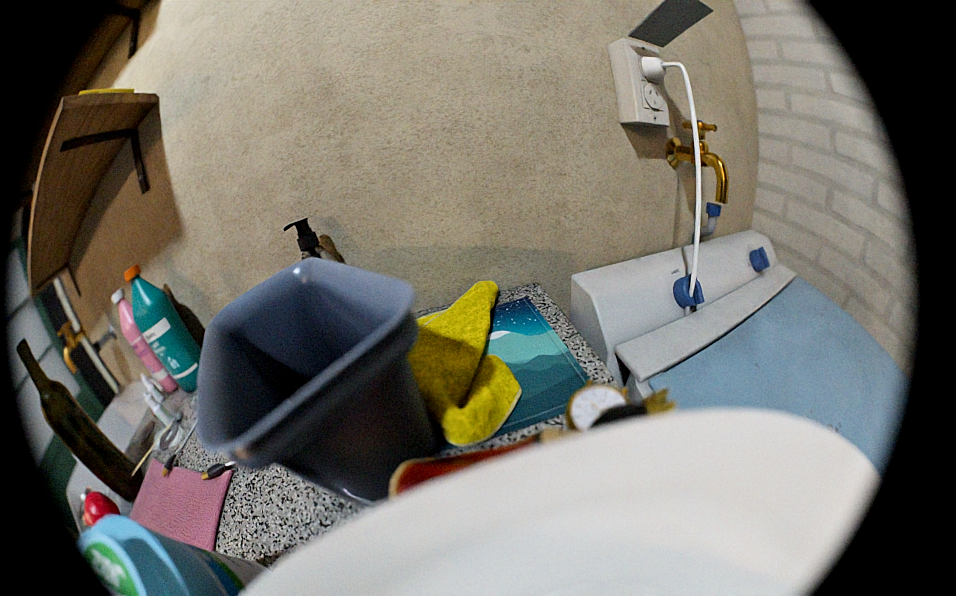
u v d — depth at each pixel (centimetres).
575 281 29.8
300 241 26.3
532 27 19.9
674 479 7.1
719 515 5.4
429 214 31.9
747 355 16.4
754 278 25.8
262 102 19.9
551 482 7.7
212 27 9.6
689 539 6.0
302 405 8.2
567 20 19.1
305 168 26.0
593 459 7.3
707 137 28.3
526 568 8.5
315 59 18.8
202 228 25.6
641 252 39.4
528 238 35.4
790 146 18.1
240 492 14.9
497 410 19.3
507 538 8.9
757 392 12.8
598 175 31.6
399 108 24.5
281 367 22.7
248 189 25.2
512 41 21.1
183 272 27.8
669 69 22.0
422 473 12.8
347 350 24.3
